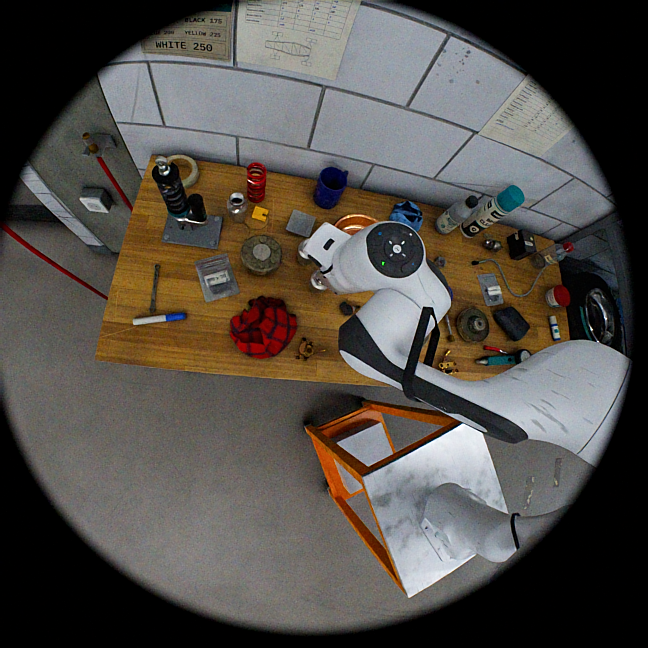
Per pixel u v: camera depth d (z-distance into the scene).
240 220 0.776
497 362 0.825
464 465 0.743
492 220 0.834
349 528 1.467
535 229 1.026
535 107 0.542
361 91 0.589
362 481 0.699
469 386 0.281
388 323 0.361
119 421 1.368
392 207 0.908
